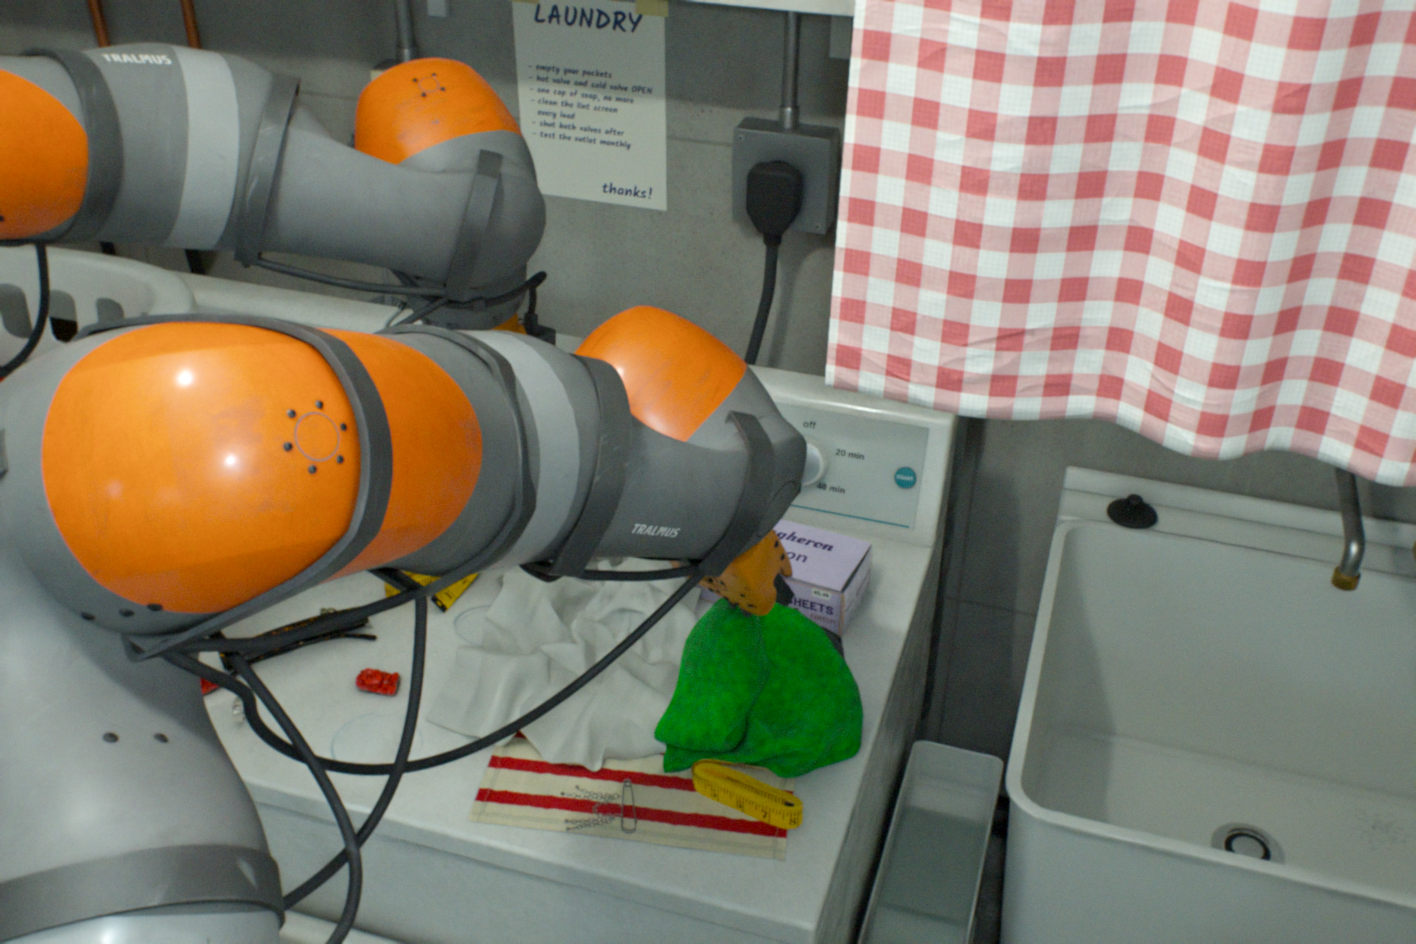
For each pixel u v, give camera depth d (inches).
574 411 30.24
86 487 21.41
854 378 25.79
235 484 21.34
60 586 22.53
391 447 23.28
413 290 40.64
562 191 69.98
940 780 66.30
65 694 22.61
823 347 70.27
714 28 63.16
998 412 25.17
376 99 40.84
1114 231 23.19
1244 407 23.61
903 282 24.38
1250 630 66.64
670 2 63.14
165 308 58.56
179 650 24.44
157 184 35.79
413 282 42.85
